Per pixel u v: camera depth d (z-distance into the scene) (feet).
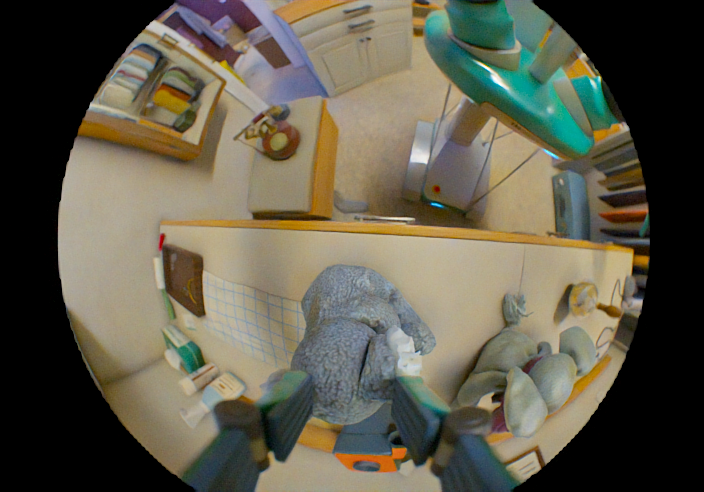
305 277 0.949
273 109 1.868
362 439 0.575
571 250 0.605
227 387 0.961
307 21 1.503
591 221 1.893
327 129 3.017
